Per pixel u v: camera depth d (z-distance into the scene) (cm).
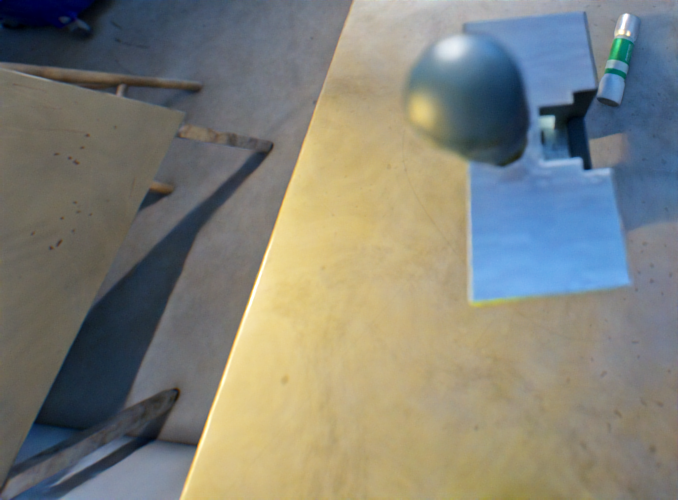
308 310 16.3
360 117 19.9
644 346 15.6
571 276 8.3
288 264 17.0
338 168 18.8
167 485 69.6
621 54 19.6
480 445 14.4
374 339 15.8
